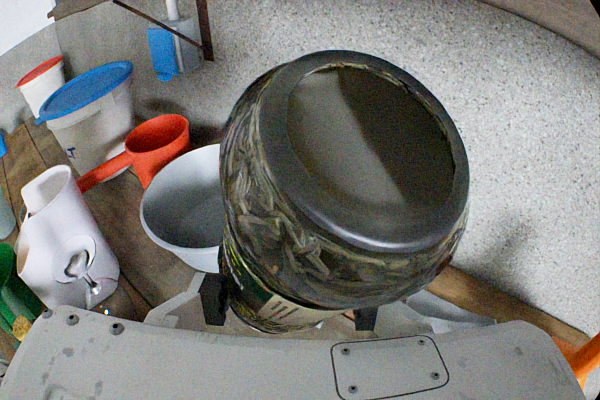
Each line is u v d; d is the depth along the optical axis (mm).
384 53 336
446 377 77
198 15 463
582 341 298
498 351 82
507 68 250
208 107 607
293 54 415
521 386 66
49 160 719
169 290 433
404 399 73
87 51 866
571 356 221
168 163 495
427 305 393
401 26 302
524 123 268
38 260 305
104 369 76
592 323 293
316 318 107
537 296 360
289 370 84
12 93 950
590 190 238
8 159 776
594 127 203
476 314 372
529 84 241
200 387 77
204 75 558
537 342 80
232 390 77
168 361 84
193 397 73
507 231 352
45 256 312
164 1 499
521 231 336
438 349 88
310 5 352
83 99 475
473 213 376
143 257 476
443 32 275
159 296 425
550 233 304
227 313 407
